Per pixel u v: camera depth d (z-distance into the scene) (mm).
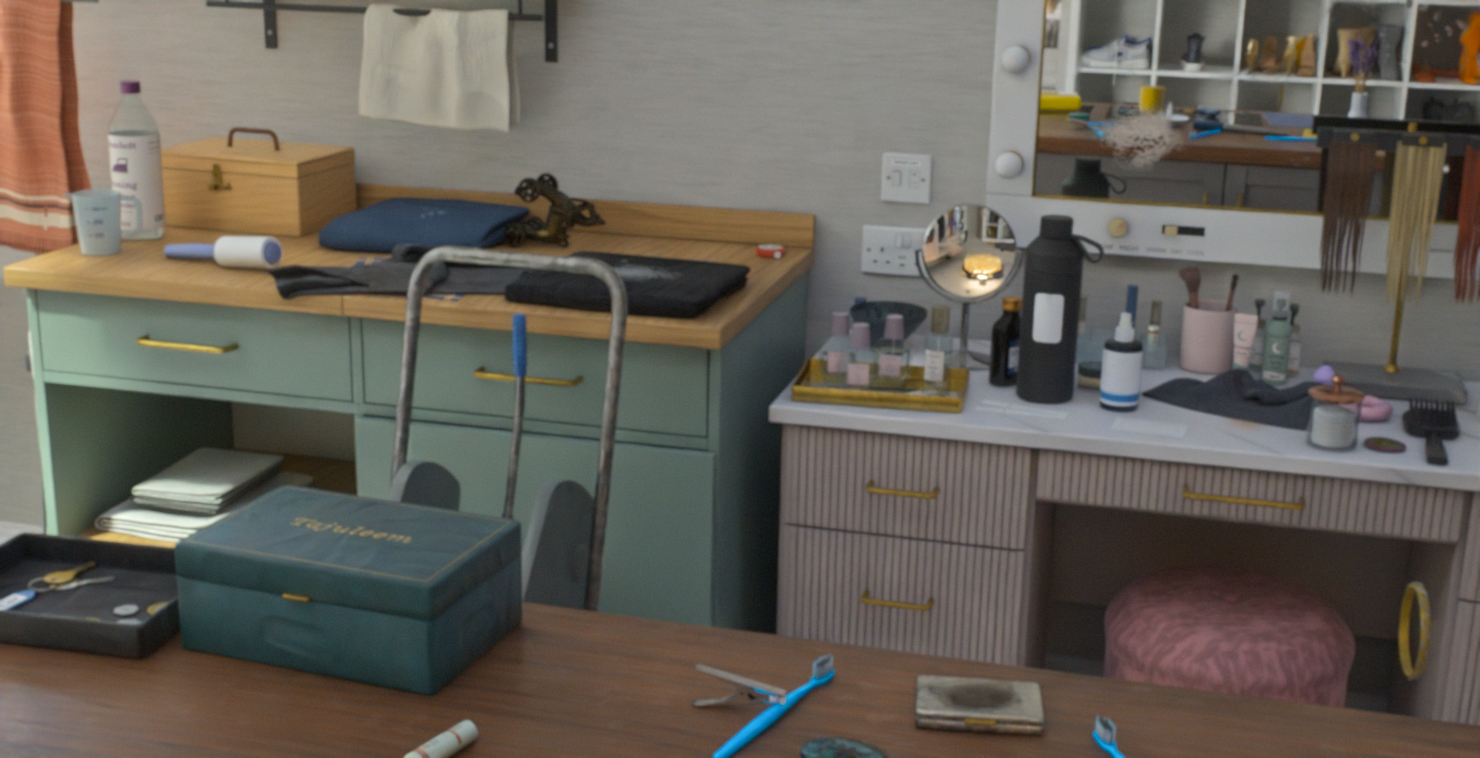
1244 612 2711
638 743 1324
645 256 2853
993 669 1462
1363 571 2983
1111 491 2571
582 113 3188
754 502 2889
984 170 3028
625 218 3181
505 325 2629
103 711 1356
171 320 2822
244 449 3513
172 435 3305
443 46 3048
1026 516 2628
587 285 2643
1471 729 1375
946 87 3008
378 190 3292
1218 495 2500
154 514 3090
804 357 3166
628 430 2667
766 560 3014
